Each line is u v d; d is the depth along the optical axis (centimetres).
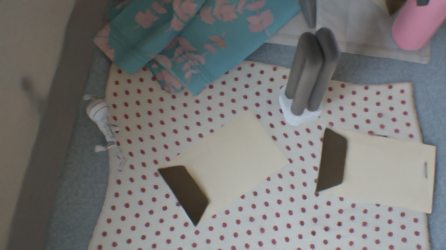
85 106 50.9
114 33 52.7
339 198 48.4
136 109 50.8
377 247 47.0
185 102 51.1
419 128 50.6
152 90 51.4
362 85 51.9
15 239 53.0
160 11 52.9
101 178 48.7
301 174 49.0
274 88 51.7
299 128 50.4
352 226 47.6
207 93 51.4
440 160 49.8
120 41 52.5
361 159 49.4
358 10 54.6
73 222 47.4
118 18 52.6
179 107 50.9
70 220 47.4
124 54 51.7
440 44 53.6
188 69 50.6
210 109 50.9
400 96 51.6
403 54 53.1
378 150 49.7
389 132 50.3
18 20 46.3
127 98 51.1
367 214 48.0
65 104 60.8
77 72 63.0
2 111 46.1
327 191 48.3
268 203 48.1
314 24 33.6
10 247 52.2
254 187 48.6
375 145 49.8
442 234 47.6
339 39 53.5
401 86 51.9
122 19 52.7
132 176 48.7
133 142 49.7
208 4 52.7
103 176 48.8
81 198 48.1
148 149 49.5
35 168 55.2
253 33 52.0
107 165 49.1
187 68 50.7
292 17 52.3
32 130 52.9
